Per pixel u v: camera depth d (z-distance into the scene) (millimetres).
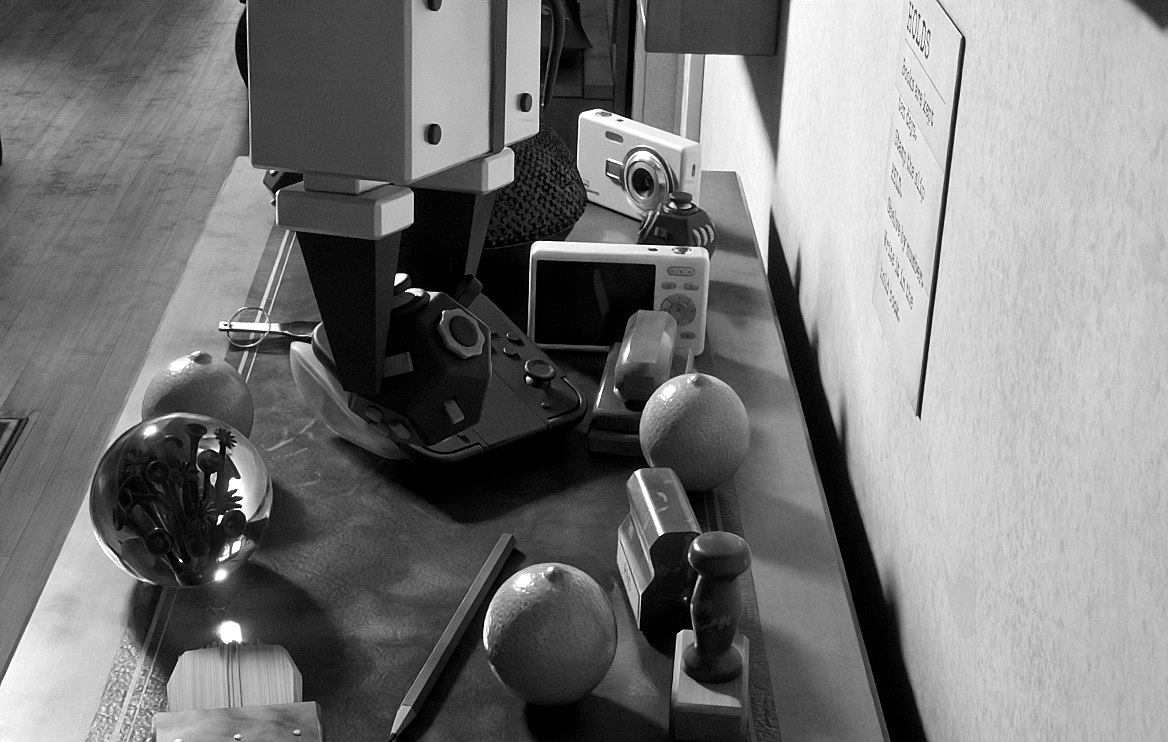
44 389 3163
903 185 906
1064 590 627
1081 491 611
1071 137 633
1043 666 649
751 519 950
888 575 927
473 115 593
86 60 4858
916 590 860
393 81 553
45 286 3549
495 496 961
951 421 799
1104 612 583
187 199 3985
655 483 869
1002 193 724
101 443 2999
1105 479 586
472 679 816
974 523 754
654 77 3053
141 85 4684
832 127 1138
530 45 626
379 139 559
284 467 981
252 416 963
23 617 2548
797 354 1258
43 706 789
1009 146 715
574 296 1102
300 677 790
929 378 845
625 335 1037
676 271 1095
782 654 842
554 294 1102
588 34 3530
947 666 794
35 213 3883
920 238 863
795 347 1268
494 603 784
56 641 832
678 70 3036
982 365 748
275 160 574
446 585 883
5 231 3789
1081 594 608
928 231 846
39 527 2760
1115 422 578
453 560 904
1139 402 556
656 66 3045
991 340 734
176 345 1111
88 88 4648
